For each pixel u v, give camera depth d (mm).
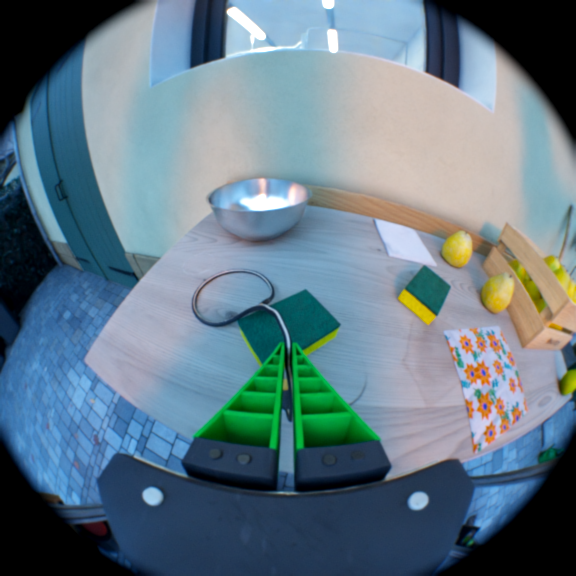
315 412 81
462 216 418
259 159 485
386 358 213
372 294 290
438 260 376
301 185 386
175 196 627
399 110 285
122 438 574
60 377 656
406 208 447
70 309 1113
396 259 362
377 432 150
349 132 375
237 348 221
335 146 414
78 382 700
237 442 66
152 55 181
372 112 315
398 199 468
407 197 454
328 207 517
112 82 211
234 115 389
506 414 112
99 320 1093
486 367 179
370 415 165
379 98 280
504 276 220
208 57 346
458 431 128
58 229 1054
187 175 555
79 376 734
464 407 148
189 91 323
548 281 128
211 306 263
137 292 274
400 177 420
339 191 474
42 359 665
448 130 264
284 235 401
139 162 521
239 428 65
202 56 323
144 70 221
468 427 126
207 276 306
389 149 375
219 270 317
